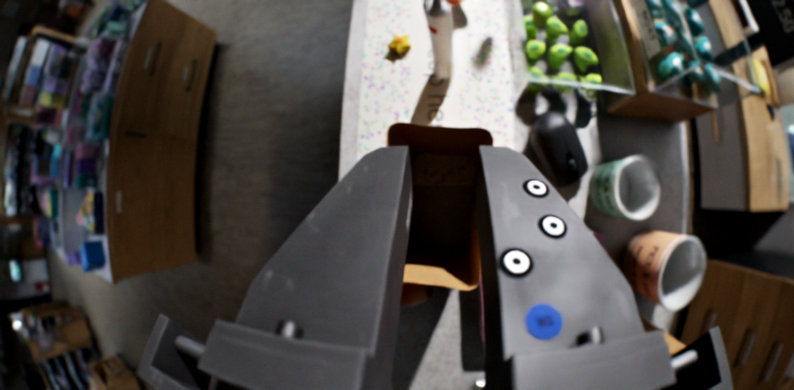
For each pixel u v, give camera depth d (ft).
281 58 4.507
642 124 1.019
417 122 1.184
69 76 1.921
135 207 3.058
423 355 1.164
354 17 1.243
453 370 1.141
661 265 0.732
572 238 0.213
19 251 5.859
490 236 0.240
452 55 0.993
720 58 0.568
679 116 0.865
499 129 1.131
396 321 0.247
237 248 4.580
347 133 1.233
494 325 0.194
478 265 0.716
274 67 4.525
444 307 1.155
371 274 0.207
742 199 2.046
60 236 2.042
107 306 5.833
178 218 4.022
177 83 3.729
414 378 1.168
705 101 0.730
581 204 1.071
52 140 1.839
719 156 2.570
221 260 4.650
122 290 5.494
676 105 0.763
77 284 6.666
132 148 2.954
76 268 6.600
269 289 0.200
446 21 0.743
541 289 0.183
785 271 1.103
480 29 1.146
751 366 1.088
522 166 0.288
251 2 4.716
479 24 1.147
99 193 2.396
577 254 0.200
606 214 1.002
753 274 1.626
